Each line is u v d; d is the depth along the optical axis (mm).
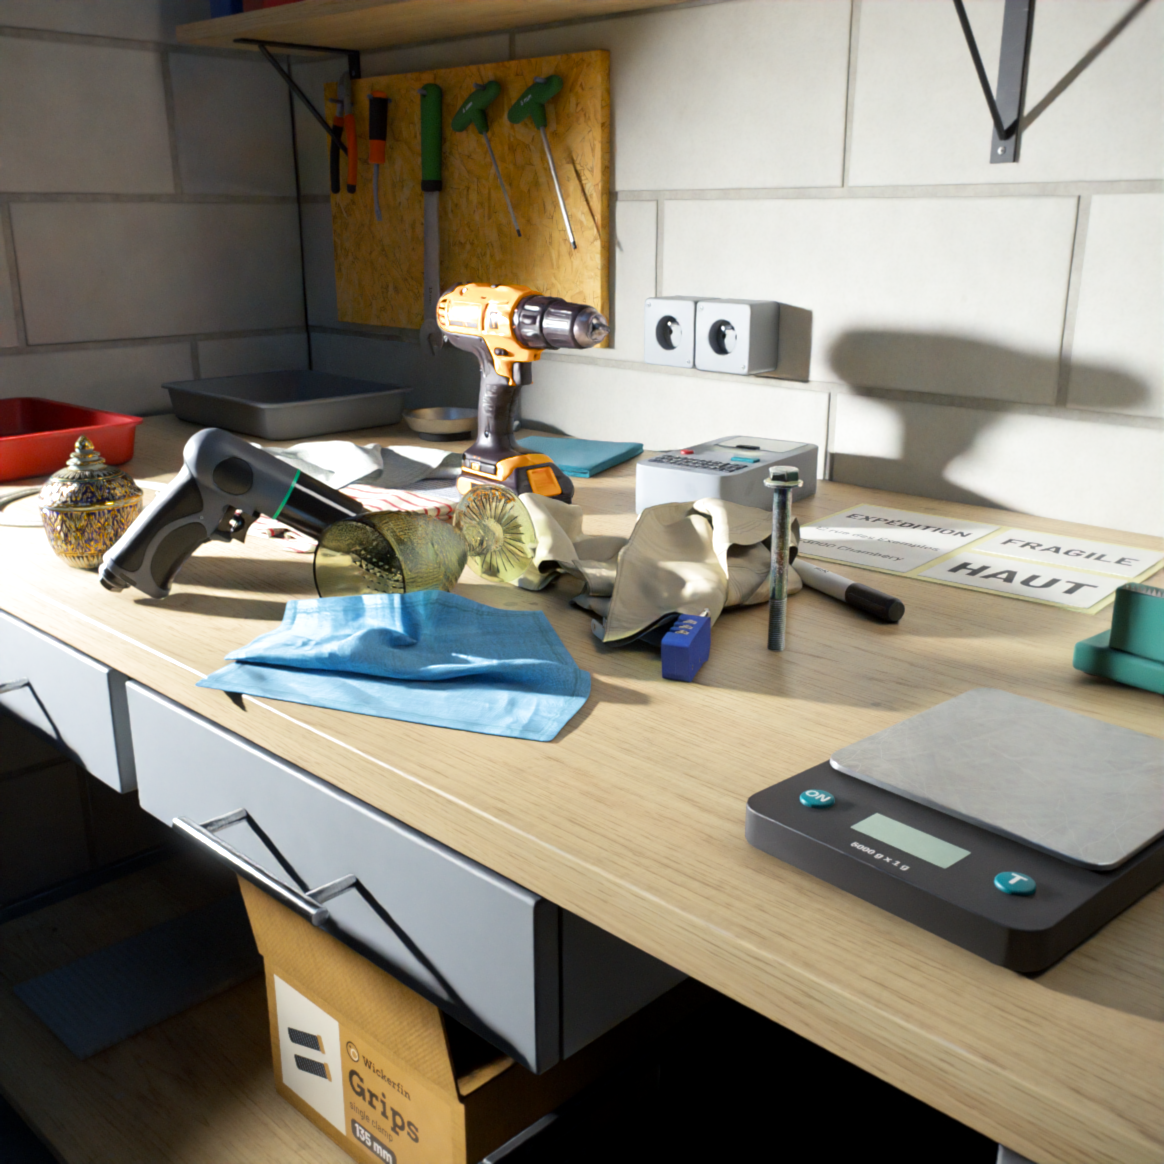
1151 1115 407
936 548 1073
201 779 893
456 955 707
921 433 1265
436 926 716
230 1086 1424
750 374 1402
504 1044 692
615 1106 1310
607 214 1493
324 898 751
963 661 811
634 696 754
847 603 930
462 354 1743
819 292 1314
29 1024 1535
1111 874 509
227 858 792
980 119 1155
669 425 1500
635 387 1526
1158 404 1097
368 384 1772
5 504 1250
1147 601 745
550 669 759
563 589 966
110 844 1933
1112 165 1082
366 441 1587
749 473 1162
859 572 1009
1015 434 1195
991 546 1078
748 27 1308
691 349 1385
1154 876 533
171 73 1757
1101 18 1064
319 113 1854
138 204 1760
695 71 1366
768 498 1202
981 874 509
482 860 618
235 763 850
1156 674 744
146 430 1667
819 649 833
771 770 654
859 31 1222
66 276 1709
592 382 1576
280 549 1083
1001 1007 461
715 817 604
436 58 1651
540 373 1639
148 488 1318
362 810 748
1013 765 597
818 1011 481
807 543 1090
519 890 657
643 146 1438
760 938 504
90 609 921
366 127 1758
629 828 593
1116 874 510
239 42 1644
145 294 1793
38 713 1097
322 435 1629
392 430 1665
